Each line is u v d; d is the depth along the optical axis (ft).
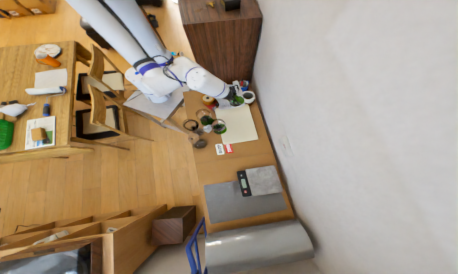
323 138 1.685
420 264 1.003
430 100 0.764
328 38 1.288
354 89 1.165
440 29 0.677
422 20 0.724
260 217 3.041
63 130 3.492
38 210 5.191
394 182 1.039
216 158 3.379
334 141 1.523
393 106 0.933
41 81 3.867
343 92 1.272
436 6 0.672
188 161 5.733
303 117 1.989
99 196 5.341
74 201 5.285
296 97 2.040
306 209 2.624
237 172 3.191
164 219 3.934
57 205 5.242
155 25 7.545
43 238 3.762
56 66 3.979
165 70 1.899
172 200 5.328
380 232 1.250
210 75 1.815
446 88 0.702
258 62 3.224
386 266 1.273
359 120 1.188
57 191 5.375
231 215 3.046
